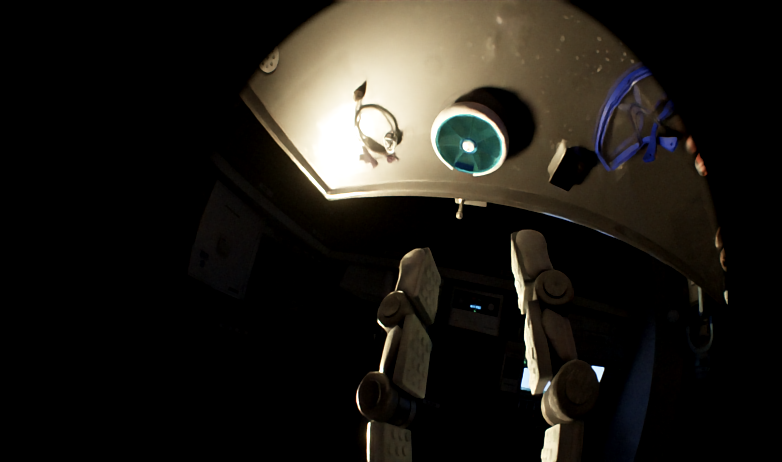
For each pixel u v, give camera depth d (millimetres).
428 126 185
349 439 1099
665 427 424
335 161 247
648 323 642
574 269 894
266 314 1080
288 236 816
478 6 52
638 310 751
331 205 1087
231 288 481
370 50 91
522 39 72
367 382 50
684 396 314
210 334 380
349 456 1068
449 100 149
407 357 54
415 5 52
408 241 1077
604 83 71
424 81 131
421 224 1088
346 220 1213
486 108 139
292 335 1212
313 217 956
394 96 148
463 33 79
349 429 1117
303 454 1161
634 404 616
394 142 202
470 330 962
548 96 114
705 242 91
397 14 59
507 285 915
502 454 952
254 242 603
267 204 586
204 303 409
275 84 79
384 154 234
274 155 536
